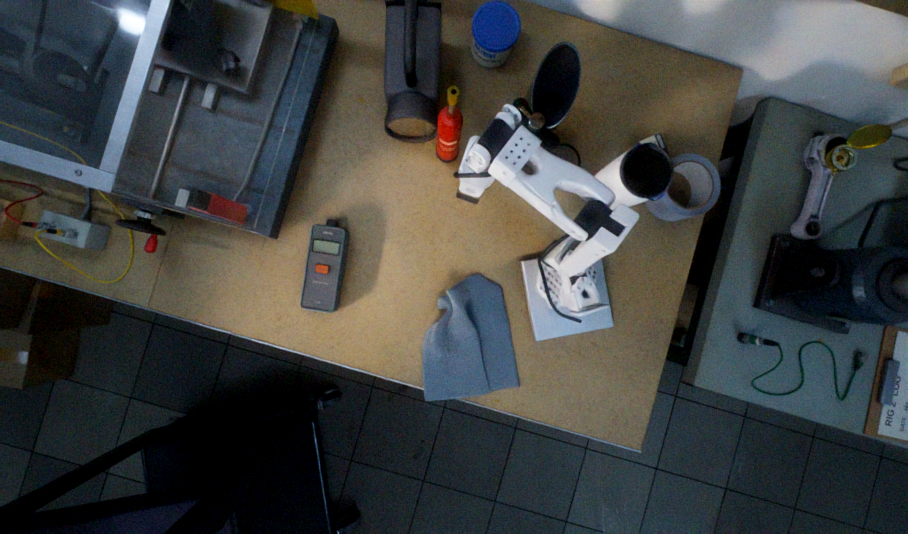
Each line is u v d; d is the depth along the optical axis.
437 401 1.413
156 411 1.384
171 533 0.598
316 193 0.579
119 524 0.725
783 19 0.511
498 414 1.418
